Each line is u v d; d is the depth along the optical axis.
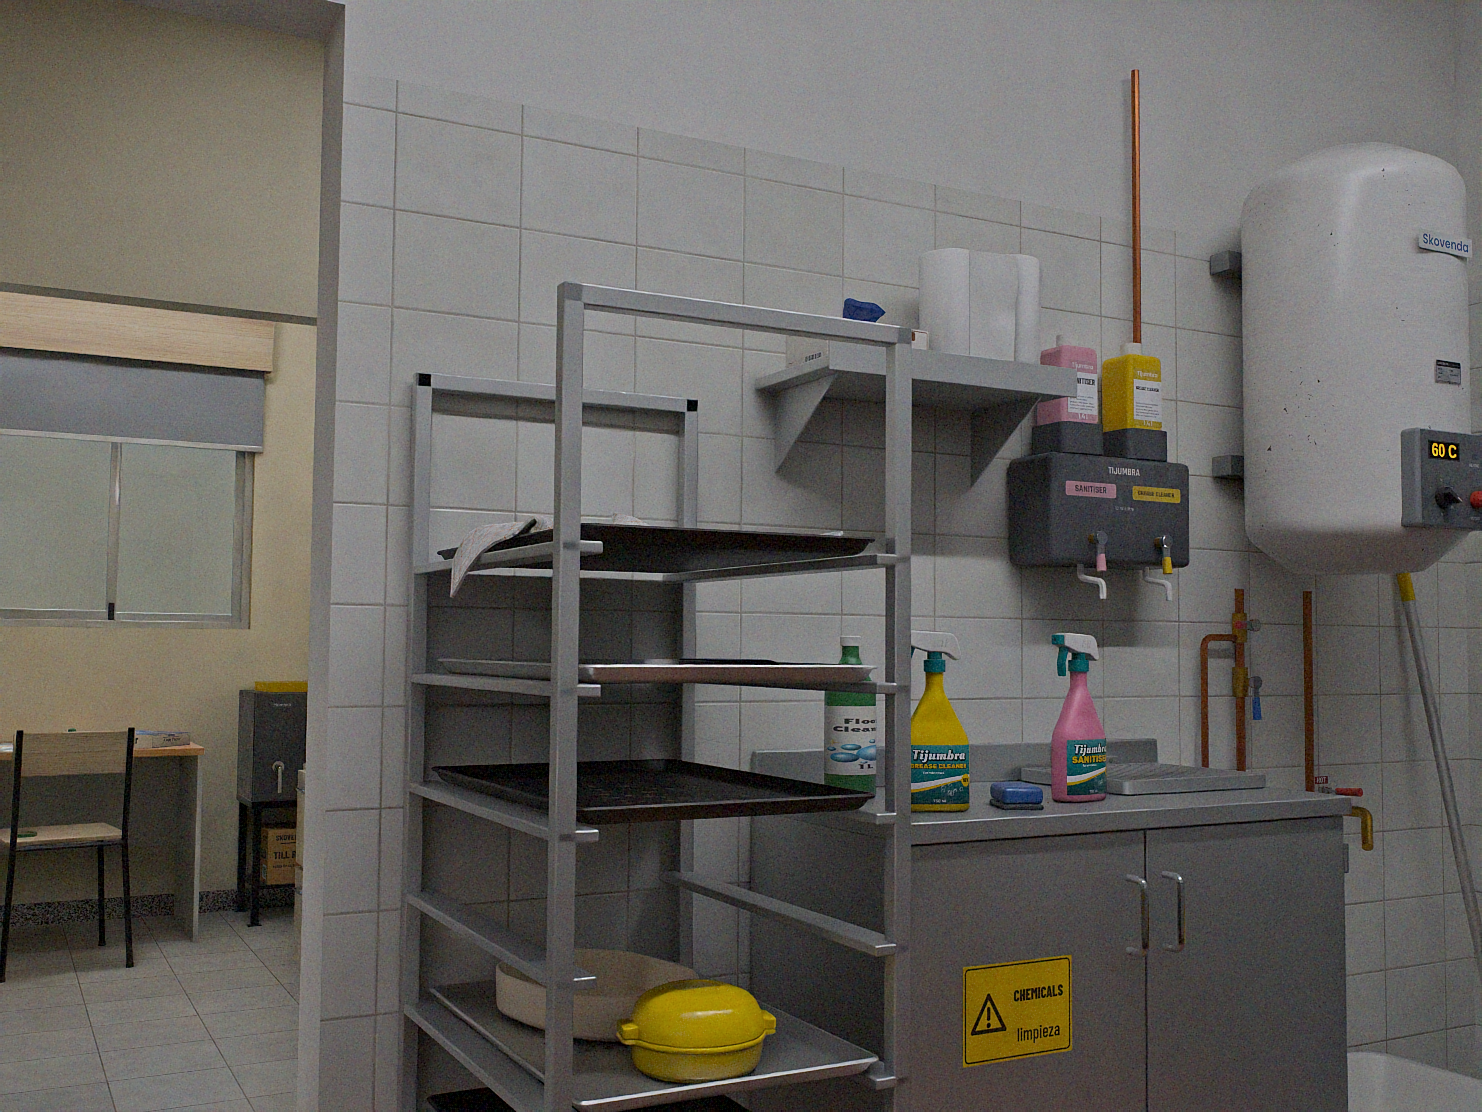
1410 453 2.579
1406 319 2.612
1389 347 2.610
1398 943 3.137
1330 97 3.162
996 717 2.649
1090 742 2.279
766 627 2.429
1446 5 3.369
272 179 4.161
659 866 2.315
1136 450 2.678
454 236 2.203
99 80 3.954
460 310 2.202
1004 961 2.067
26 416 5.786
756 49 2.474
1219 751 2.911
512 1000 1.963
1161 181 2.910
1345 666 3.099
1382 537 2.612
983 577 2.650
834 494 2.506
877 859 2.053
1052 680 2.715
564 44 2.305
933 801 2.112
